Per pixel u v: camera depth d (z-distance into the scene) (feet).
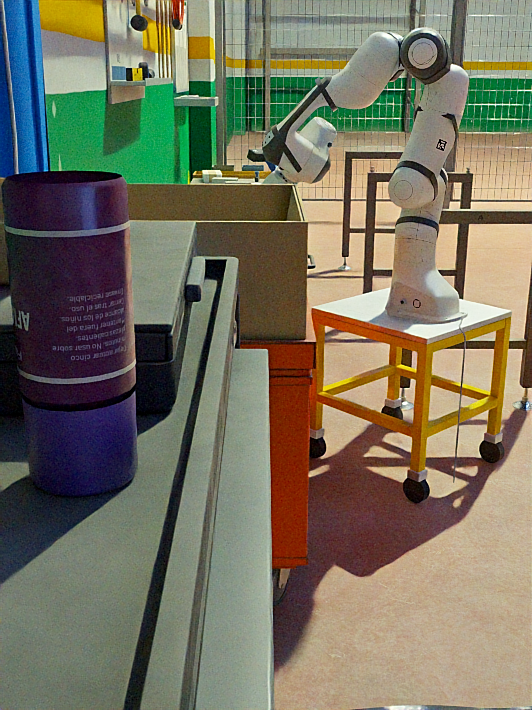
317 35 52.336
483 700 4.939
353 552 6.460
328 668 5.197
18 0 3.599
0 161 3.657
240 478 1.872
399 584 6.058
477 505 7.178
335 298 13.779
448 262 16.480
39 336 1.255
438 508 7.124
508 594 5.950
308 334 5.098
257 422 2.173
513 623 5.635
